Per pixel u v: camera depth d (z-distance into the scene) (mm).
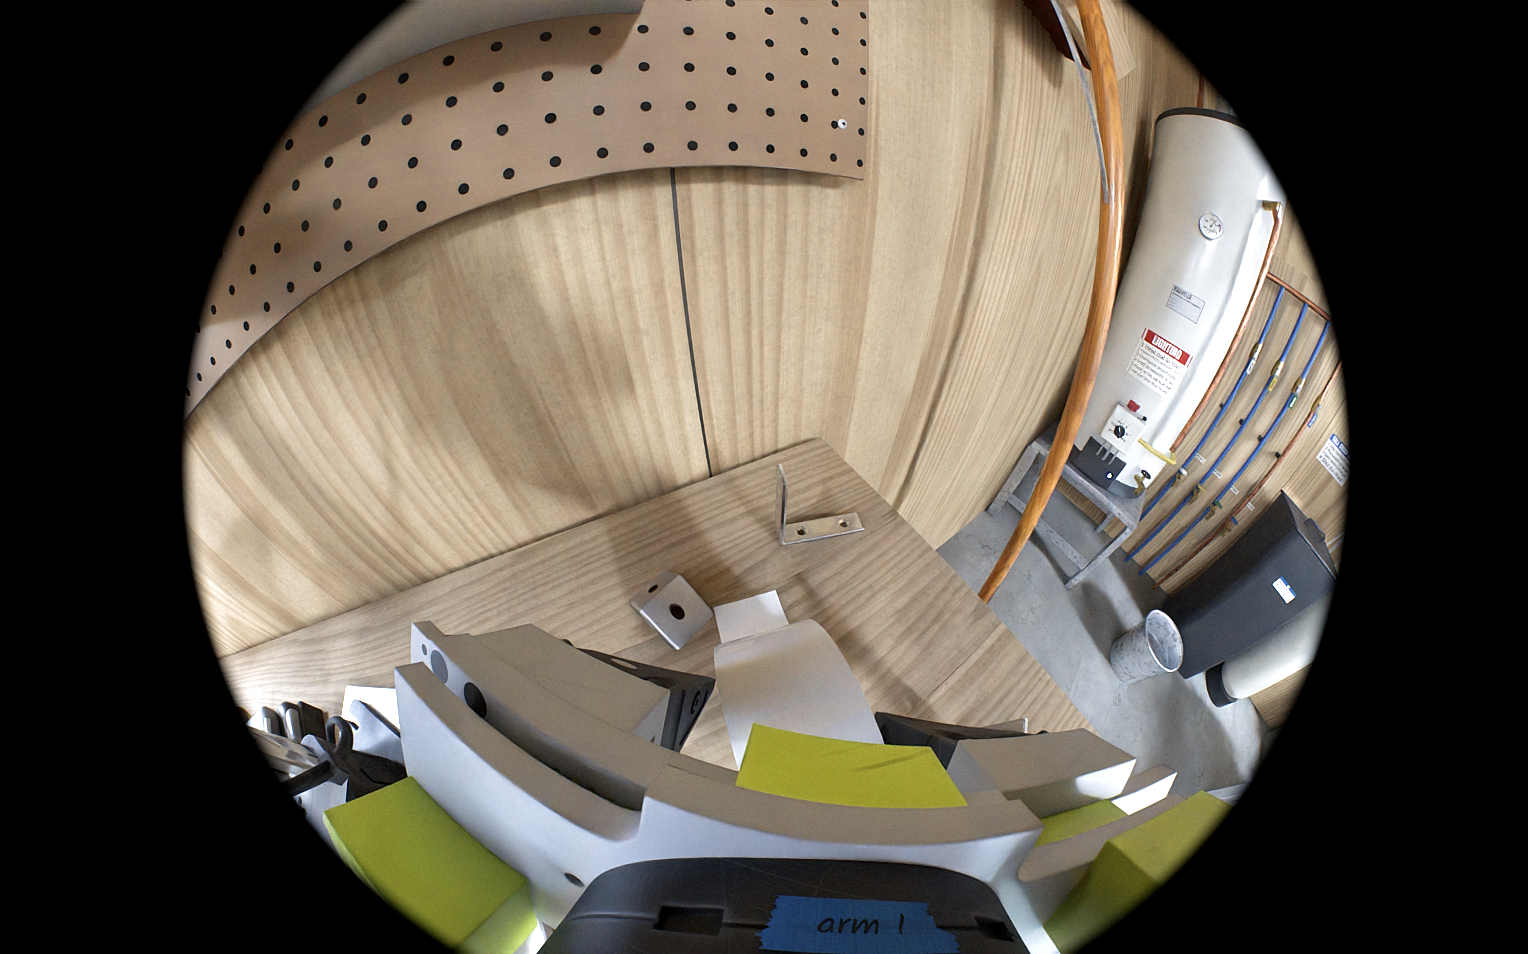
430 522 190
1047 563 1118
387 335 110
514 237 129
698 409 274
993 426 711
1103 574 1015
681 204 167
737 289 224
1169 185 277
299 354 67
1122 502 786
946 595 216
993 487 1186
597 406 226
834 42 102
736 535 266
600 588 225
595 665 58
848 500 293
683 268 195
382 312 101
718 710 164
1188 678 489
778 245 215
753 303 238
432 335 130
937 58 132
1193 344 411
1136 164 371
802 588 229
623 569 239
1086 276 553
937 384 445
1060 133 226
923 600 216
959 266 316
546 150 96
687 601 206
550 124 87
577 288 169
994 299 392
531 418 202
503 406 185
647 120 109
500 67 52
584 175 114
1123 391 687
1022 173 257
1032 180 271
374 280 88
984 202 267
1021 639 893
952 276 321
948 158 213
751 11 76
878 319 310
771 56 102
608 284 178
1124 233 578
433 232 98
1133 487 749
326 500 116
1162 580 826
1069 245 418
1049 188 294
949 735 62
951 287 332
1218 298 287
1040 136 222
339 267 60
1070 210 352
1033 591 1031
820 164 164
